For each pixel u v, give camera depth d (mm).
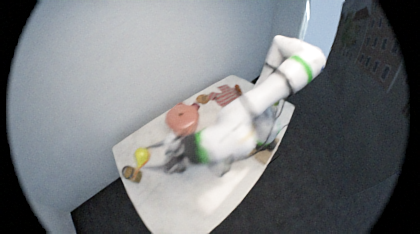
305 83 296
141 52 625
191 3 629
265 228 696
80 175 527
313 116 1828
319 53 248
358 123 961
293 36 1572
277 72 323
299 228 567
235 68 1622
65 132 373
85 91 439
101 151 687
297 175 1086
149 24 545
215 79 1413
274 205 878
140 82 741
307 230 501
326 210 580
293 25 1430
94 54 392
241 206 934
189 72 1050
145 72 731
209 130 288
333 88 2848
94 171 665
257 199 969
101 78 498
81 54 324
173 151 304
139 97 796
